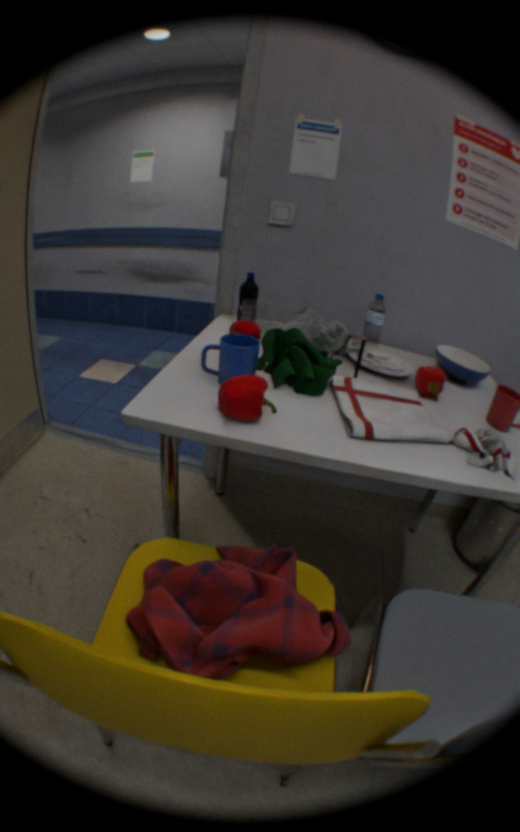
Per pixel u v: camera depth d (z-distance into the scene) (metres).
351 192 0.948
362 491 1.496
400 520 1.484
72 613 0.950
